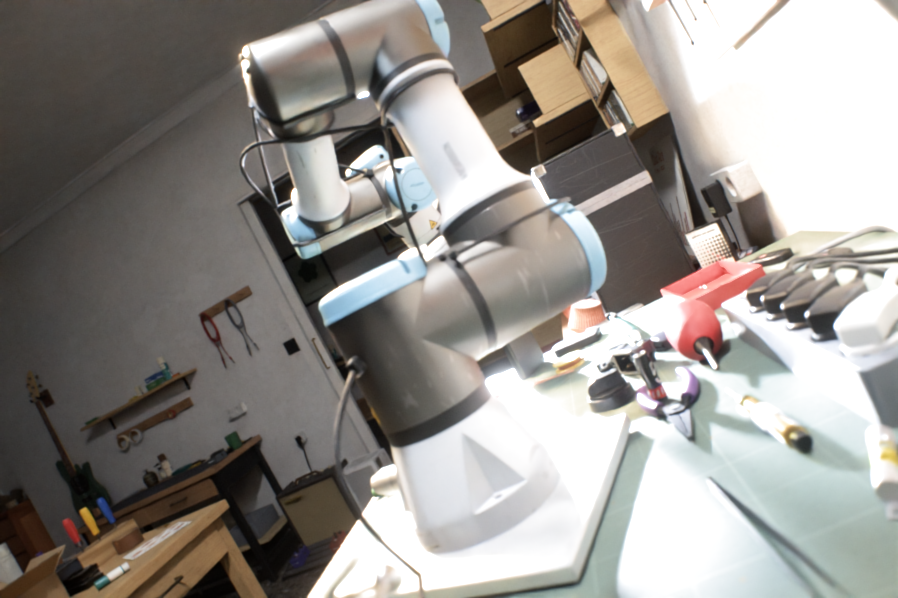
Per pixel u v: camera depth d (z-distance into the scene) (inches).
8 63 90.15
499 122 122.18
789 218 37.14
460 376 16.50
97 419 143.83
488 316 16.82
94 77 106.58
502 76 90.40
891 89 21.08
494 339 17.33
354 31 18.27
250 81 18.11
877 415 11.95
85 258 146.39
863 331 12.34
